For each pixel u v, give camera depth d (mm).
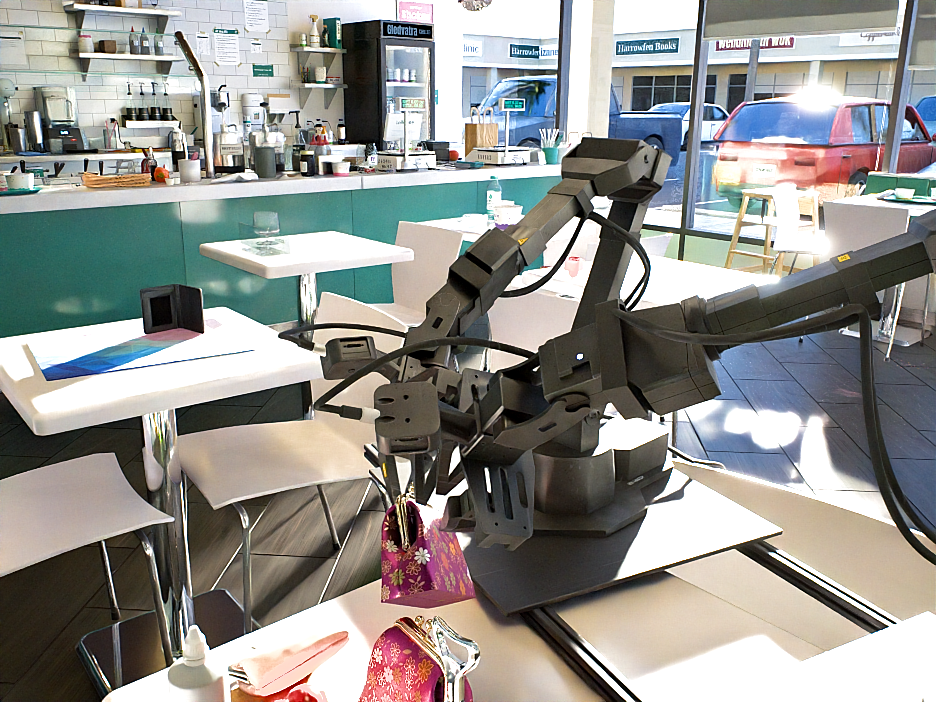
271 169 4503
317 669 787
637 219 1027
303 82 7429
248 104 7206
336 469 1988
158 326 1920
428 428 602
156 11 6422
